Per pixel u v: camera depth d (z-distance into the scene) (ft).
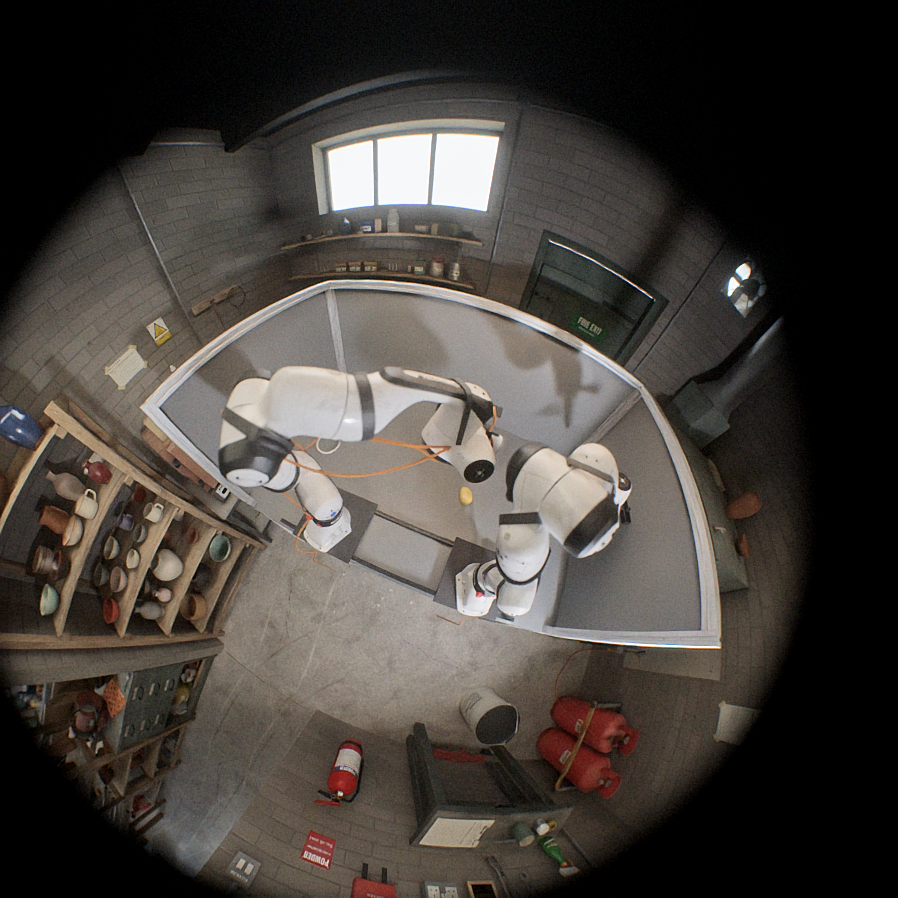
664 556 1.061
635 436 1.845
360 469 3.537
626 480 1.243
